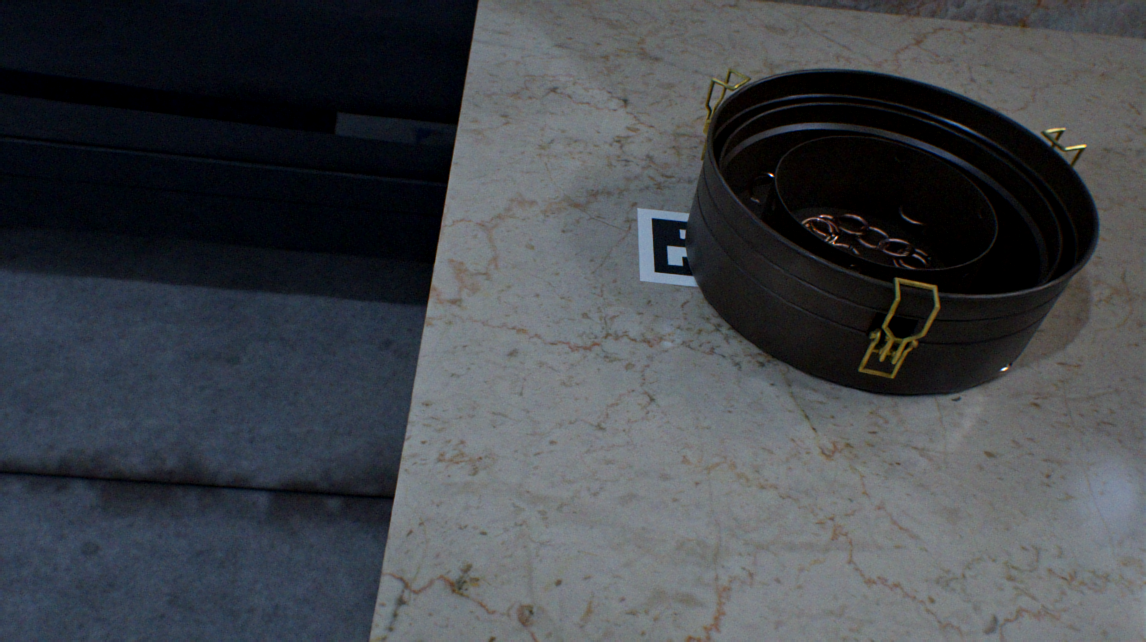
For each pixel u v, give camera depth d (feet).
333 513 4.552
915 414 1.642
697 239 1.787
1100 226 2.098
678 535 1.417
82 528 4.366
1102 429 1.661
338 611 4.201
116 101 4.039
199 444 4.759
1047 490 1.552
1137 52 2.724
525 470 1.473
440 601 1.301
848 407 1.638
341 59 3.848
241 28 3.747
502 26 2.474
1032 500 1.534
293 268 5.740
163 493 4.538
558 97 2.258
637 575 1.361
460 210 1.916
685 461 1.517
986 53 2.634
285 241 4.745
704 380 1.649
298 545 4.412
